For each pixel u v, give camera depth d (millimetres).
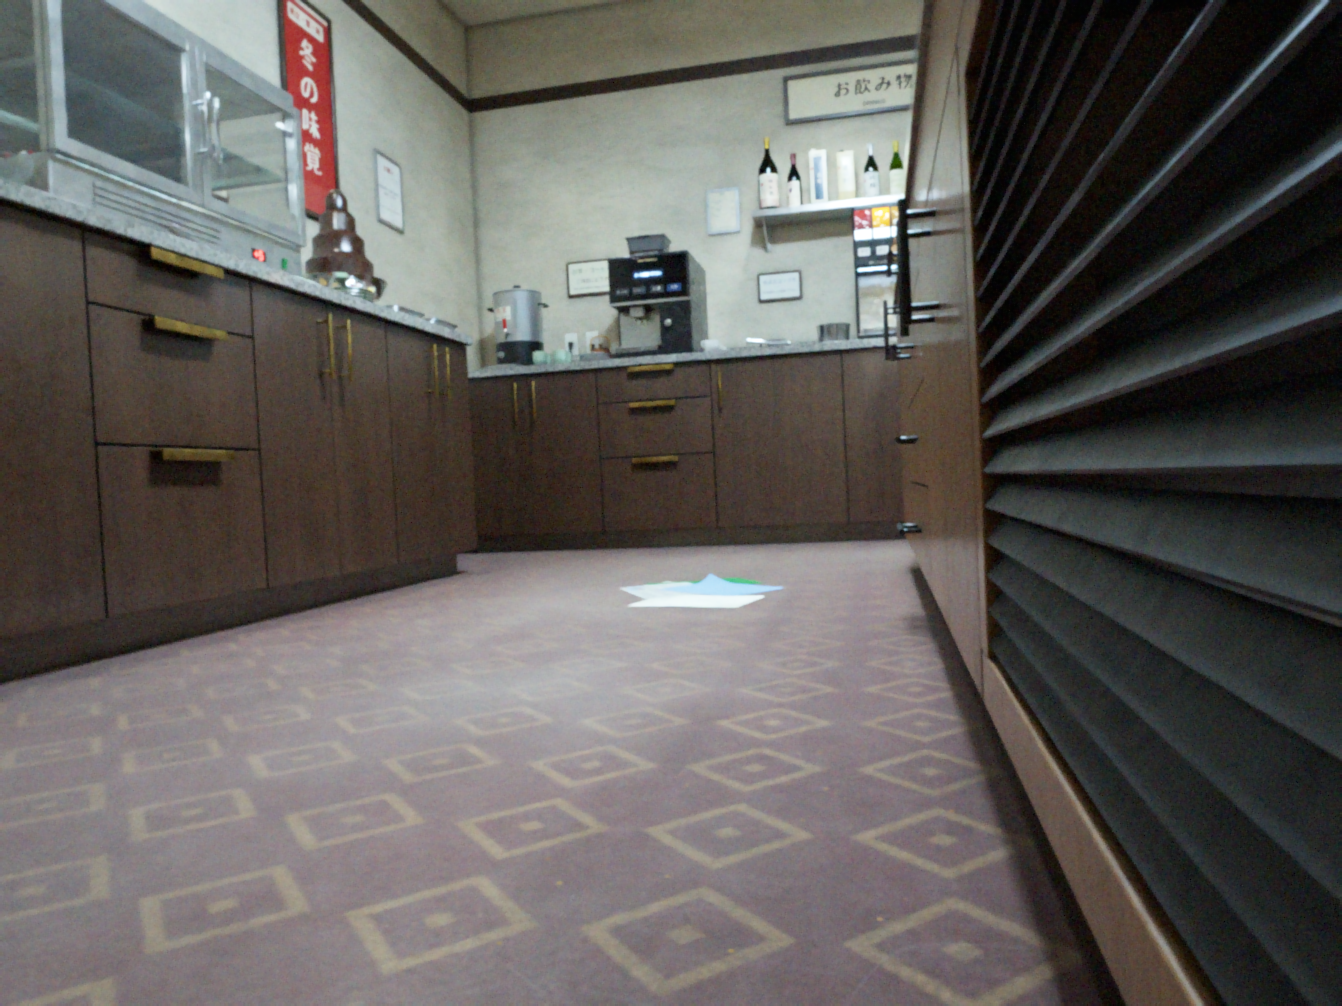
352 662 1702
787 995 537
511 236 5076
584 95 4956
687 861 736
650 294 4353
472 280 5055
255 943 630
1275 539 214
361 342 2772
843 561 3231
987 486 735
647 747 1062
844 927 615
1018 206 759
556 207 5015
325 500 2558
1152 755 321
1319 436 183
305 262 3239
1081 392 390
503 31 5040
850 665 1464
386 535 2869
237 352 2223
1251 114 384
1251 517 234
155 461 1954
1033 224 757
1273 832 205
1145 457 298
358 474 2727
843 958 576
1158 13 731
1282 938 207
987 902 640
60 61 1873
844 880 687
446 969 585
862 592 2360
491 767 1013
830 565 3110
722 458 4242
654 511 4321
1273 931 211
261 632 2151
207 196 2289
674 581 2843
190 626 2149
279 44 3430
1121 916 335
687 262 4313
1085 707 409
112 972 597
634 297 4371
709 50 4804
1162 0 745
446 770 1009
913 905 642
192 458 2015
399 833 826
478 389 4485
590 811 861
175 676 1642
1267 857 229
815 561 3283
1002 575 678
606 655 1653
